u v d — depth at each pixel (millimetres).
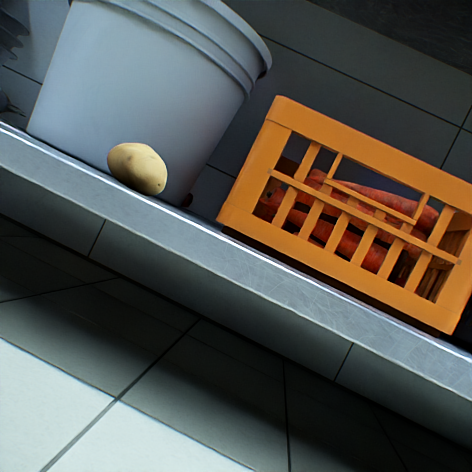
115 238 1149
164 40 667
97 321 763
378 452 796
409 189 1103
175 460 473
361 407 1037
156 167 557
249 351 1047
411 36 983
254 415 691
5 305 648
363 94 1110
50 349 582
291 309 490
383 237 622
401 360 482
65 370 549
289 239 592
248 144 1128
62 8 1158
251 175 596
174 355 781
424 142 1101
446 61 1012
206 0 658
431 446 999
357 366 1111
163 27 660
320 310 487
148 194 572
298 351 1121
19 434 397
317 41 1117
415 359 481
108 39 670
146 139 694
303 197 624
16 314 636
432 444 1019
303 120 591
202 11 670
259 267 491
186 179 770
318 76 1117
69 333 660
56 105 696
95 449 427
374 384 1109
